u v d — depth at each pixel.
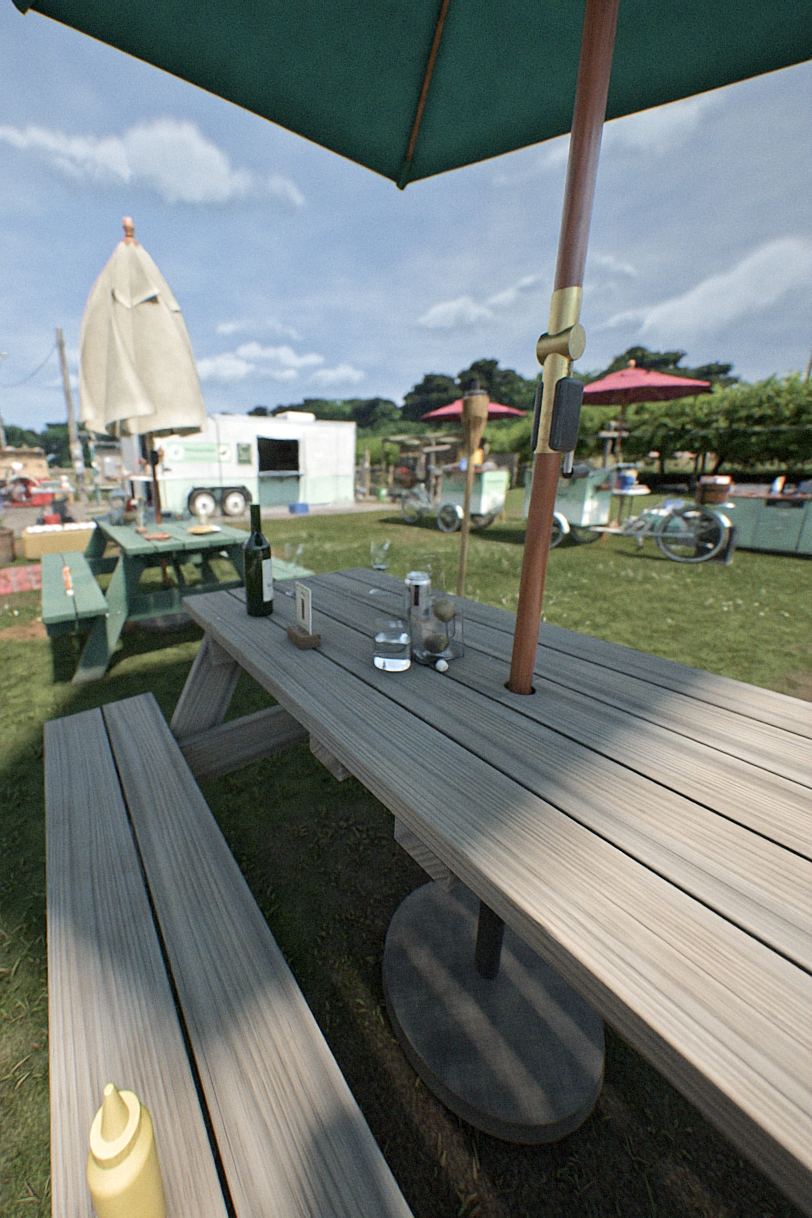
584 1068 0.789
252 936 0.632
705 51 1.076
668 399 5.948
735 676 2.356
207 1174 0.419
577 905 0.385
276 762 1.692
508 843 0.449
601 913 0.378
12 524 9.065
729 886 0.402
